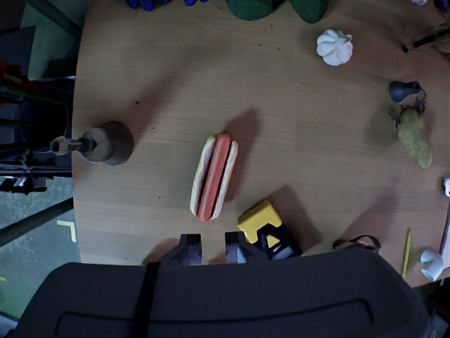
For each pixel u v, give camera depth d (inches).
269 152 13.26
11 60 36.59
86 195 12.96
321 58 12.61
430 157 10.96
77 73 11.84
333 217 14.13
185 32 11.95
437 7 12.28
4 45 35.72
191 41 12.06
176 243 13.73
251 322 3.25
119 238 13.48
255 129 13.02
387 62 12.84
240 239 6.03
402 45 12.70
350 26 12.36
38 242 43.30
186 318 3.26
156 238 13.61
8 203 41.47
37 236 43.08
